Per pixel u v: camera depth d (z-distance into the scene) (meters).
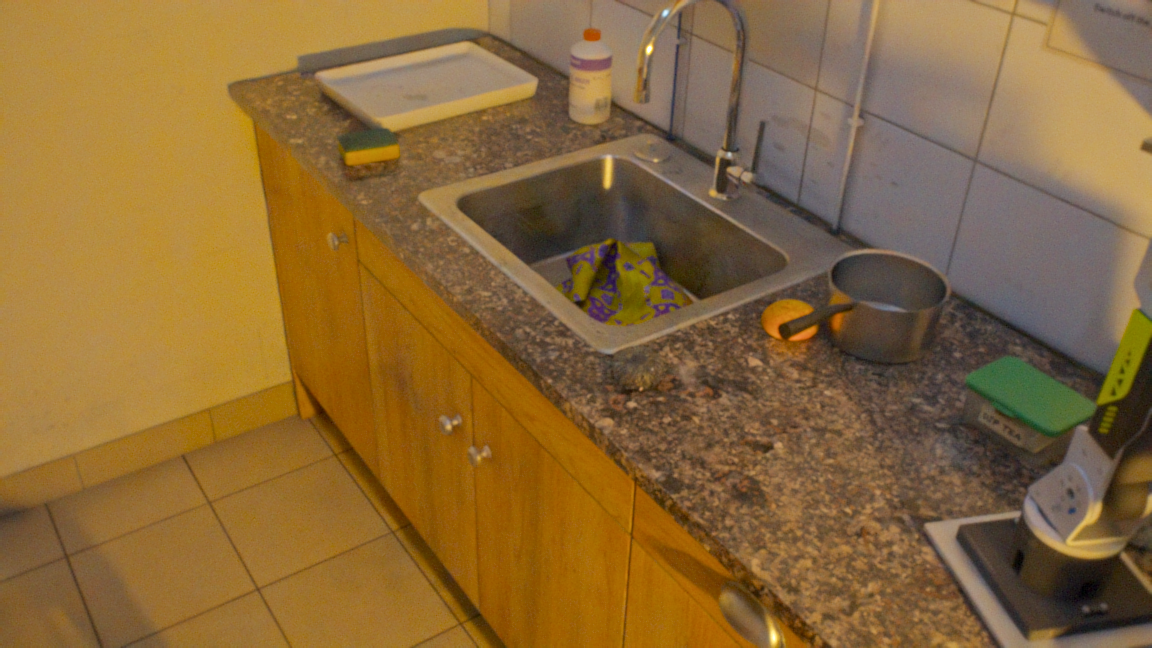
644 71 1.536
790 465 1.216
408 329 1.810
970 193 1.462
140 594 2.145
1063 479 0.983
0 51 1.887
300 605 2.131
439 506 1.948
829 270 1.418
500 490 1.681
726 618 1.175
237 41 2.118
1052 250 1.381
